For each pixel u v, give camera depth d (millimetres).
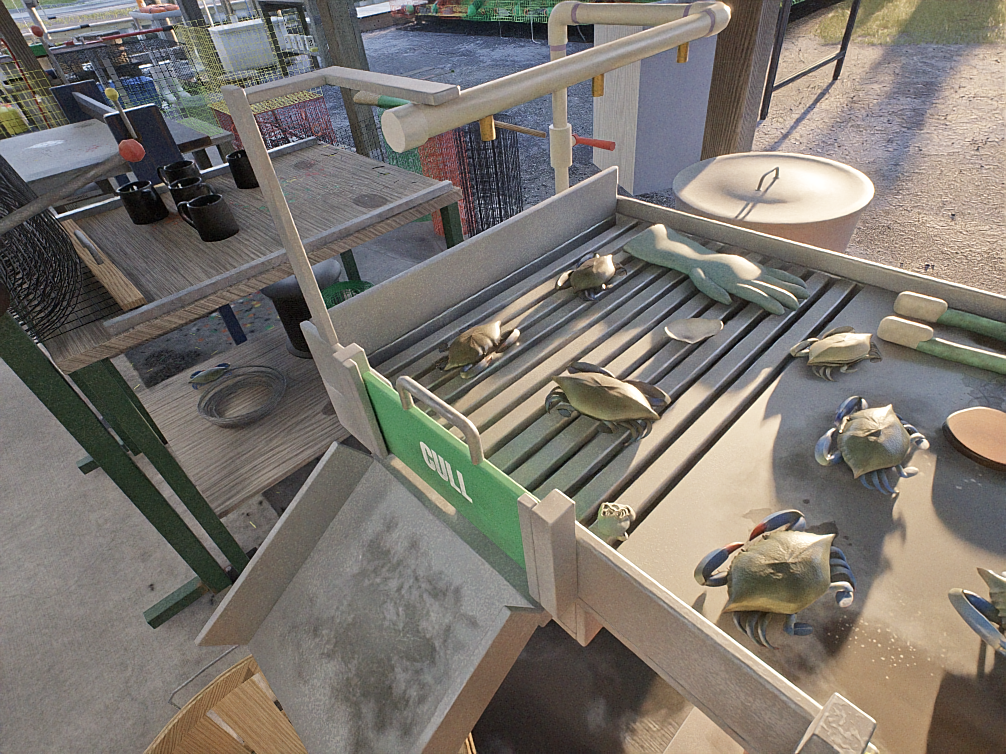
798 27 6503
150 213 1493
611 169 1078
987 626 446
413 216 1433
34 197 1097
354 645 590
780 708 359
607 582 452
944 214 2753
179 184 1494
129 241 1428
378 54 7882
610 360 802
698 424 671
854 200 1461
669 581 521
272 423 1700
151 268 1292
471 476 514
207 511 1372
